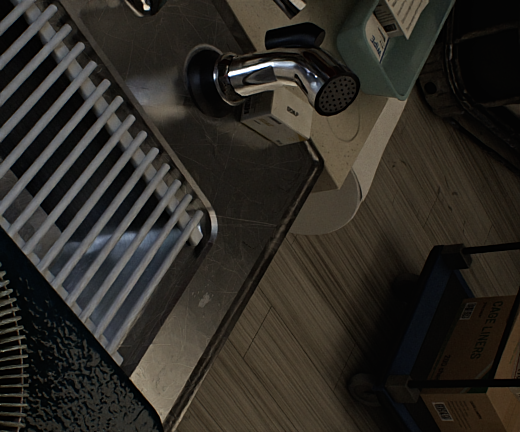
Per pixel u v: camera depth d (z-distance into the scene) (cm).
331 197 113.5
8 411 55.7
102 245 85.9
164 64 78.7
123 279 80.2
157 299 77.3
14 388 55.8
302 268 242.3
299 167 90.4
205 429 211.0
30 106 68.6
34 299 63.1
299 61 75.1
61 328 64.4
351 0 99.9
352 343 254.3
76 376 64.9
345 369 250.8
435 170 295.9
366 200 266.6
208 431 211.6
